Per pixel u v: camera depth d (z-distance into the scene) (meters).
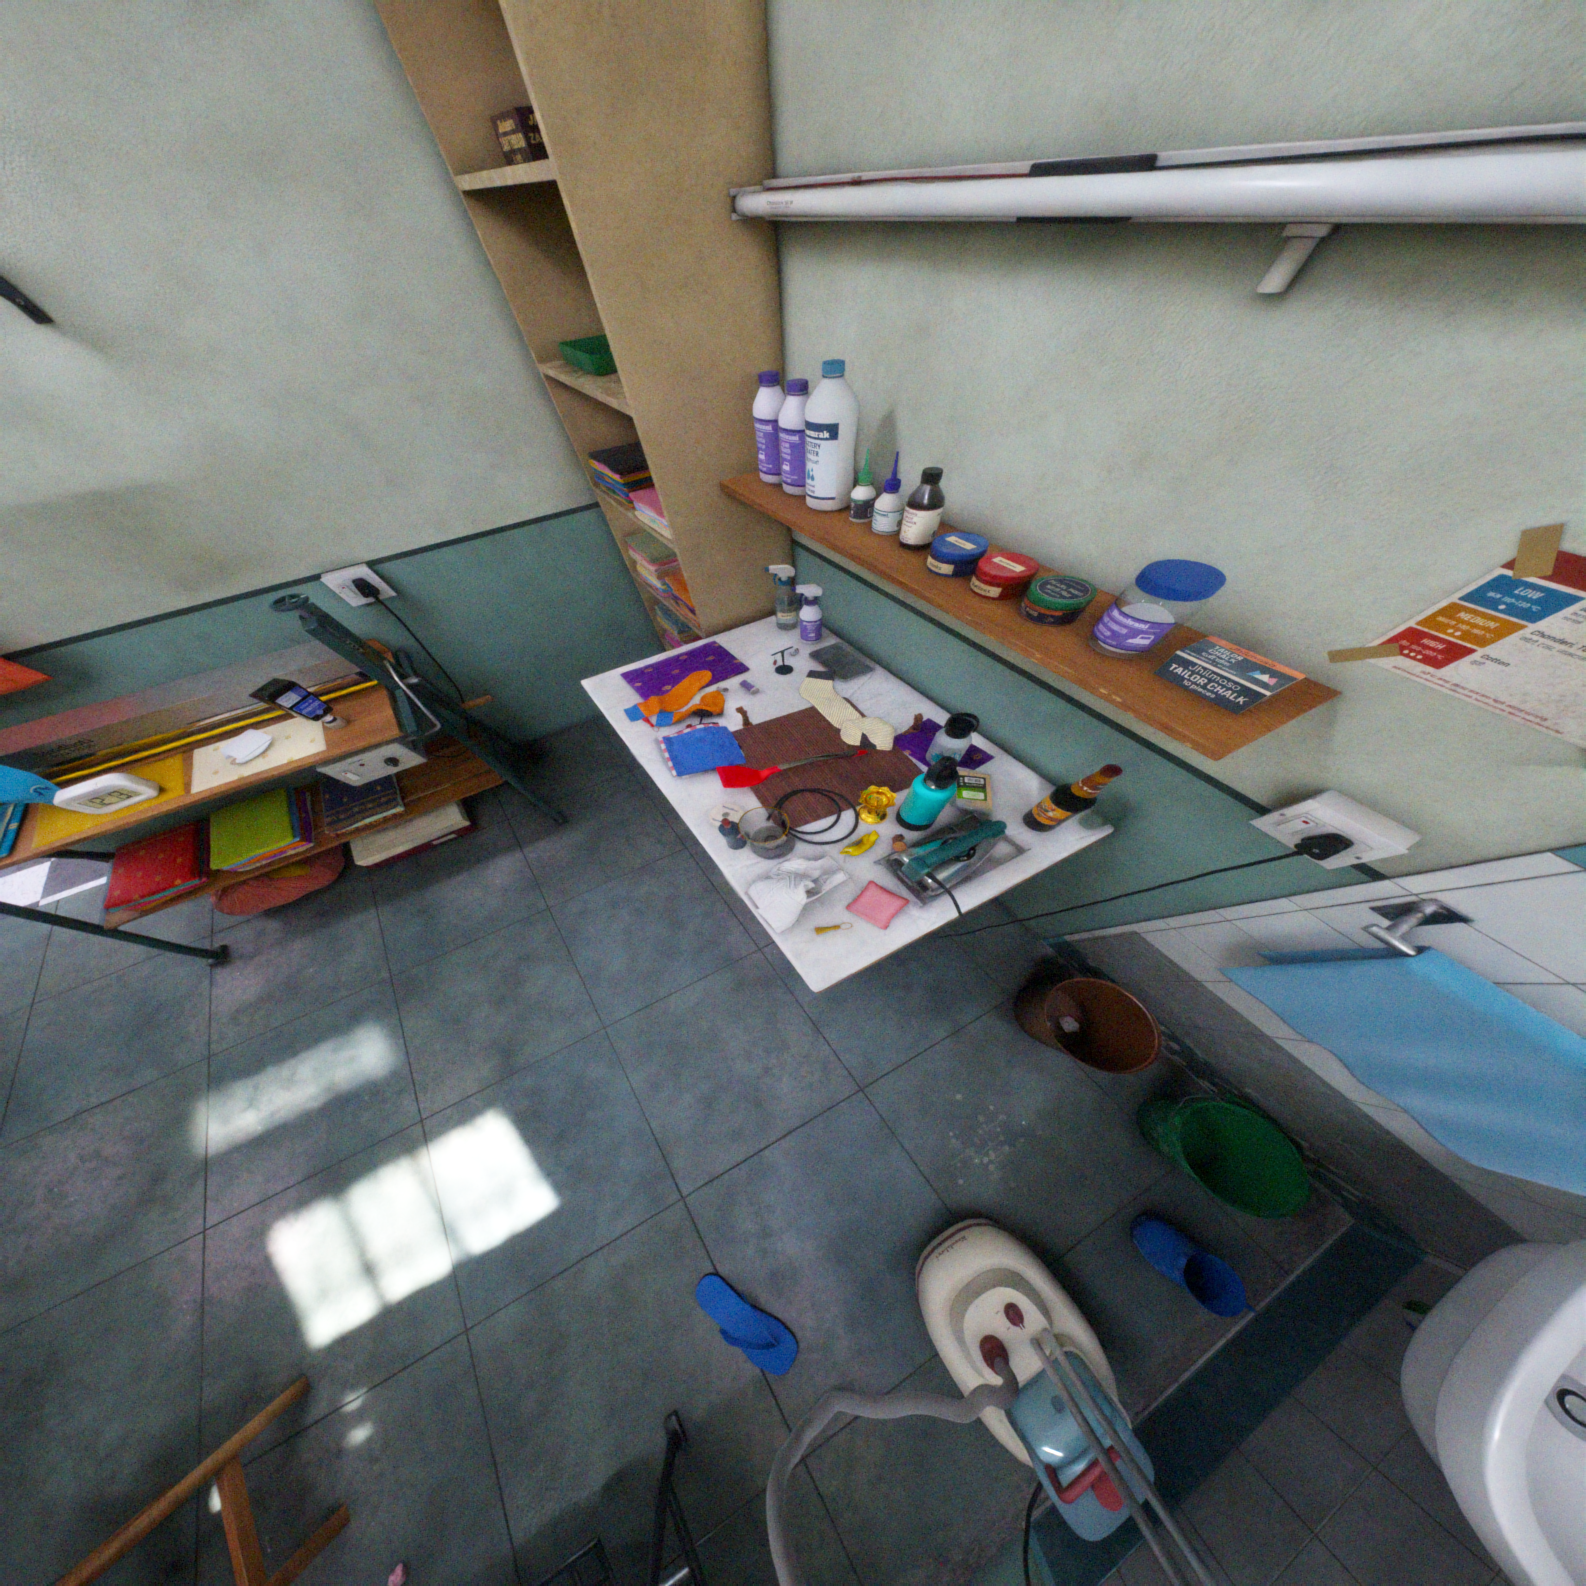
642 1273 1.128
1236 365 0.444
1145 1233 1.072
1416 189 0.293
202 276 0.845
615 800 1.990
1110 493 0.592
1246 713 0.519
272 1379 1.063
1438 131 0.308
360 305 0.950
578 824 1.927
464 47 0.760
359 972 1.613
